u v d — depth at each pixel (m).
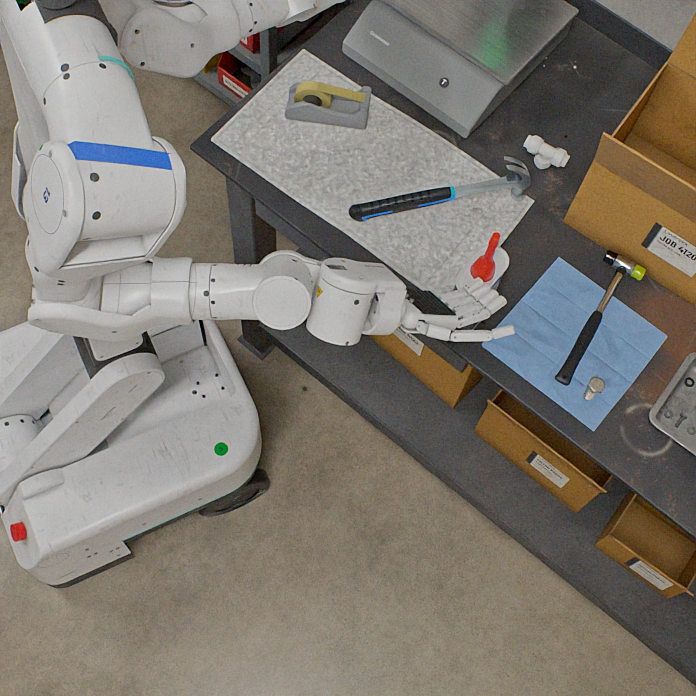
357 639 2.242
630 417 1.550
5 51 1.120
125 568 2.278
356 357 2.305
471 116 1.703
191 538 2.315
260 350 2.482
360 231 1.654
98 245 1.053
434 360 2.143
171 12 1.437
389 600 2.281
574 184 1.720
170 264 1.252
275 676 2.200
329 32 1.827
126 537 2.064
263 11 1.491
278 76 1.774
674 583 2.001
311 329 1.285
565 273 1.646
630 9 1.802
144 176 0.984
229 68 2.467
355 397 2.265
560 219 1.689
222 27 1.453
